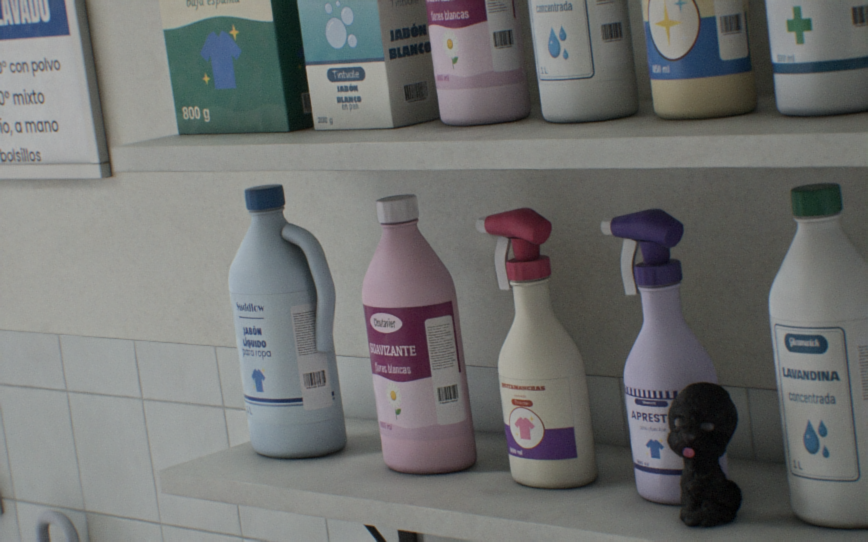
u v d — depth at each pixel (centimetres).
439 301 219.0
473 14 206.1
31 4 277.8
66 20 273.5
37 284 290.2
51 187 283.9
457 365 220.5
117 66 269.8
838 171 200.6
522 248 209.8
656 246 198.7
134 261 275.0
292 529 262.7
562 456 209.9
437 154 200.5
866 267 185.6
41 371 292.2
